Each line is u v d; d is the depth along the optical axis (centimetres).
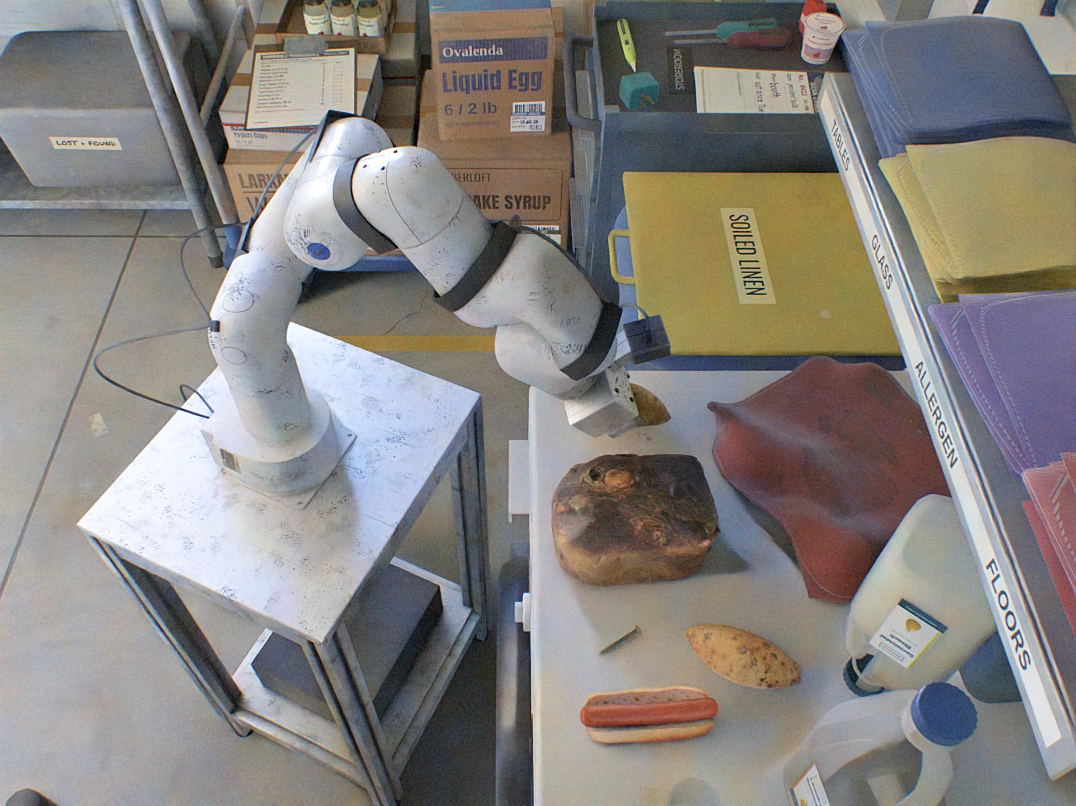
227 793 163.1
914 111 75.4
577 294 85.5
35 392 218.5
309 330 130.1
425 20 238.1
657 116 140.9
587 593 95.9
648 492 92.3
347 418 120.6
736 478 103.0
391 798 154.7
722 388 113.4
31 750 167.2
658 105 147.7
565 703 88.6
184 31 239.6
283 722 156.2
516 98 191.1
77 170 226.5
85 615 183.6
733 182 141.5
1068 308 63.8
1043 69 78.6
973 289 66.9
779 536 100.5
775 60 156.5
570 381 94.4
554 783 84.0
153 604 124.3
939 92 76.6
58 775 164.5
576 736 86.7
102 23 237.6
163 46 176.0
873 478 104.5
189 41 228.4
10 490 201.4
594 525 90.7
